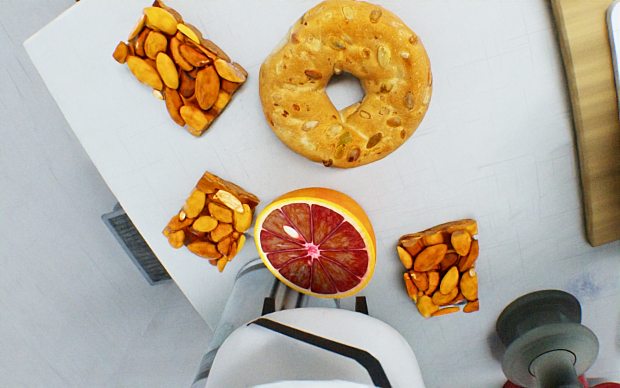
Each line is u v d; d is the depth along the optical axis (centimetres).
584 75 18.4
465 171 23.6
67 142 89.6
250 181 26.2
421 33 19.9
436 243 25.4
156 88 22.0
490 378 33.6
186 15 21.1
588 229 23.5
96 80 23.9
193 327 92.1
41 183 80.4
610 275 25.9
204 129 23.7
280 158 25.0
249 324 14.0
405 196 25.1
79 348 78.7
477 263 27.0
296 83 19.6
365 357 9.6
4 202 71.0
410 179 24.4
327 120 21.1
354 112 21.2
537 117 21.1
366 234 21.7
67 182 87.2
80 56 23.2
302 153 21.7
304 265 24.3
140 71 21.4
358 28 17.7
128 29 21.9
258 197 26.8
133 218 29.6
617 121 19.2
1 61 75.5
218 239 26.9
